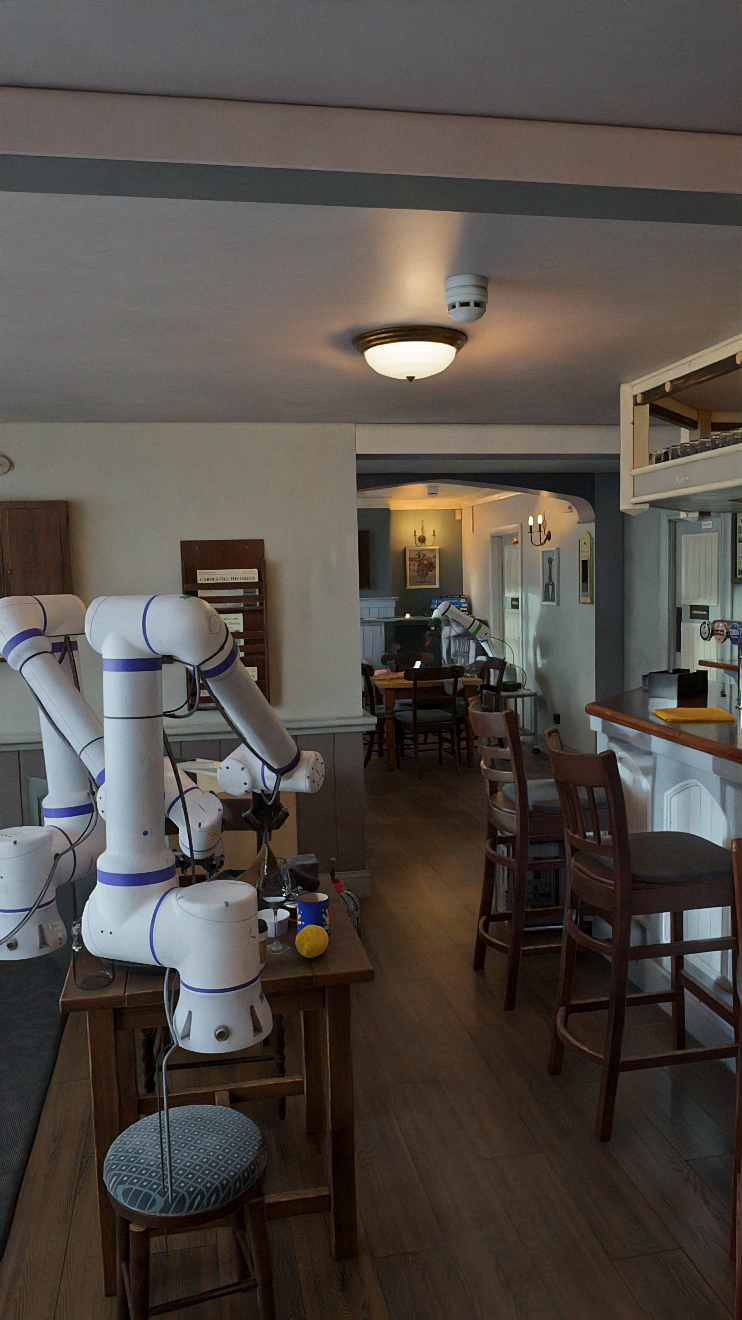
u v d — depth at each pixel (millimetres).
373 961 4098
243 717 2064
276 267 2315
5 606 2344
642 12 1284
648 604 7133
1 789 4546
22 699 4526
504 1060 3236
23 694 4525
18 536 4357
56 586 4409
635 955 2737
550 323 2904
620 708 3921
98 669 4579
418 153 1554
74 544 4506
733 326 2990
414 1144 2770
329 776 4842
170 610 1839
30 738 4489
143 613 1859
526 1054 3272
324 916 2370
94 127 1458
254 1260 1931
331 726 4795
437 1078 3131
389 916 4634
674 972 3186
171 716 1973
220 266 2296
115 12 1255
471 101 1520
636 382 3804
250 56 1371
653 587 7045
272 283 2440
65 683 2293
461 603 10774
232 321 2792
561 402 4276
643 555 7176
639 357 3401
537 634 8840
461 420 4714
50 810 2464
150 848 1916
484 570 10317
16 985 3932
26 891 2308
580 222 2064
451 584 11118
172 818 2282
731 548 5980
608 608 7519
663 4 1267
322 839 4865
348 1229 2297
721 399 4294
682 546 6666
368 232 2094
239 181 1563
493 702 10173
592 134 1605
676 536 6762
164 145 1479
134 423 4507
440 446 4793
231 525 4635
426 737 9226
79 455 4473
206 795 2273
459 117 1561
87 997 2079
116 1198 1874
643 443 3877
